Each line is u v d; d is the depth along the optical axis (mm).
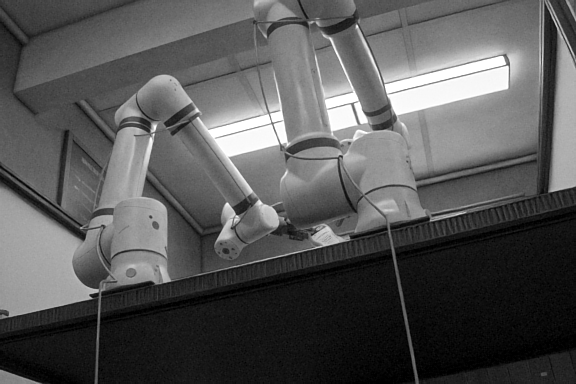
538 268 1641
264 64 4354
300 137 1660
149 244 1702
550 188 2504
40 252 2274
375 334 1996
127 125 2133
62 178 4030
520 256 1556
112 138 4843
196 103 4664
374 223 1455
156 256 1700
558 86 1909
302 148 1645
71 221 2451
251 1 3445
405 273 1577
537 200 1317
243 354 2055
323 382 2489
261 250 6115
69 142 4188
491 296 1795
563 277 1722
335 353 2142
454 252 1493
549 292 1820
